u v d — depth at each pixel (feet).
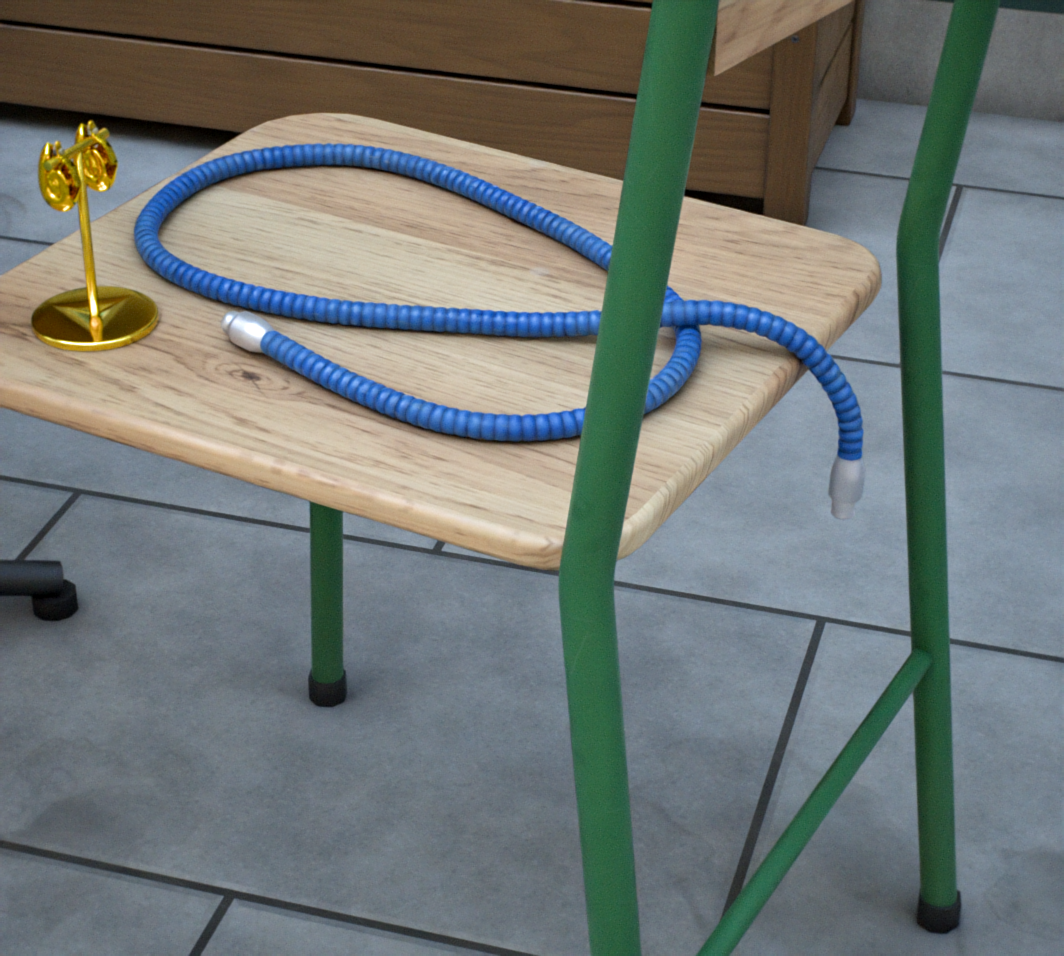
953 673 5.235
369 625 5.385
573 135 7.289
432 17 7.220
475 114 7.352
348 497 3.110
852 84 7.888
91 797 4.841
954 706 5.128
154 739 5.011
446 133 7.418
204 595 5.488
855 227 7.272
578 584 2.869
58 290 3.596
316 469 3.137
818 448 6.094
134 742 5.001
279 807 4.816
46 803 4.823
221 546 5.671
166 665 5.245
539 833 4.749
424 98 7.376
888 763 4.953
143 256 3.653
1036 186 7.550
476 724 5.063
